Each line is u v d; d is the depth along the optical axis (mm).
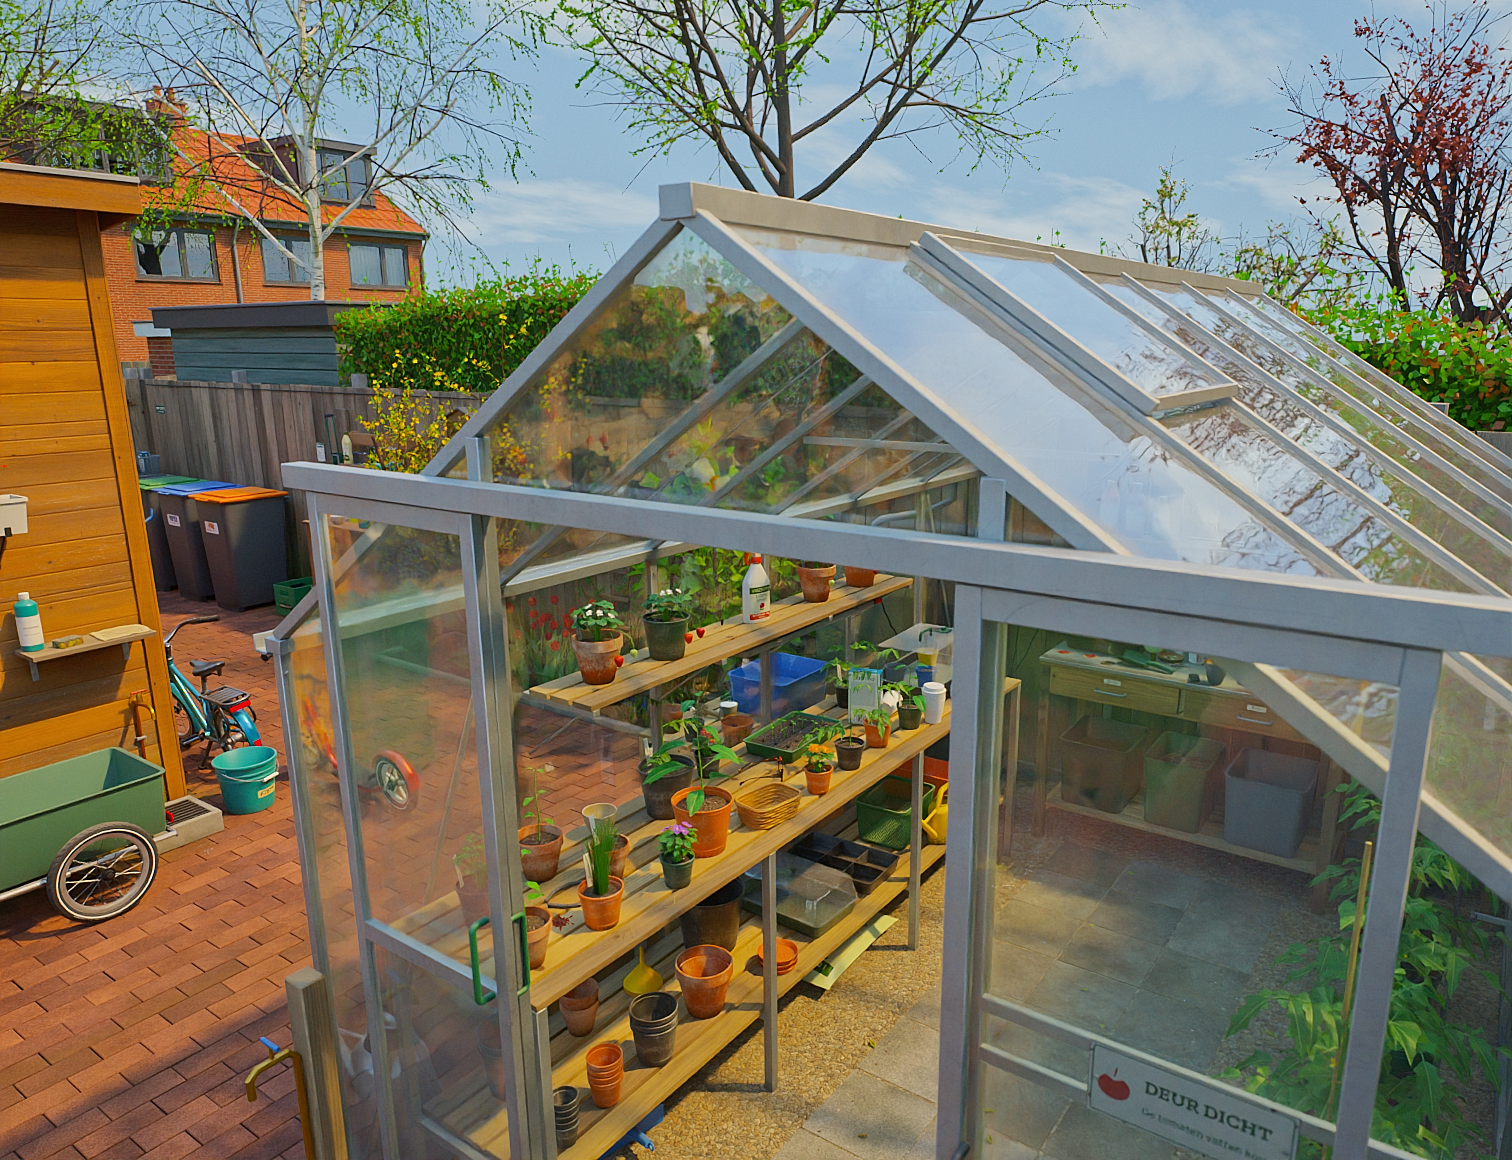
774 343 2078
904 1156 2872
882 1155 2873
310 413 8481
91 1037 3377
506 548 7105
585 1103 2683
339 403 8220
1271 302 4236
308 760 5441
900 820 4235
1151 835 4709
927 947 3853
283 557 8817
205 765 5532
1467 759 4202
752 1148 2902
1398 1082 2528
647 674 2945
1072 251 2511
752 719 4102
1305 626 1011
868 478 5556
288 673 2285
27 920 4058
